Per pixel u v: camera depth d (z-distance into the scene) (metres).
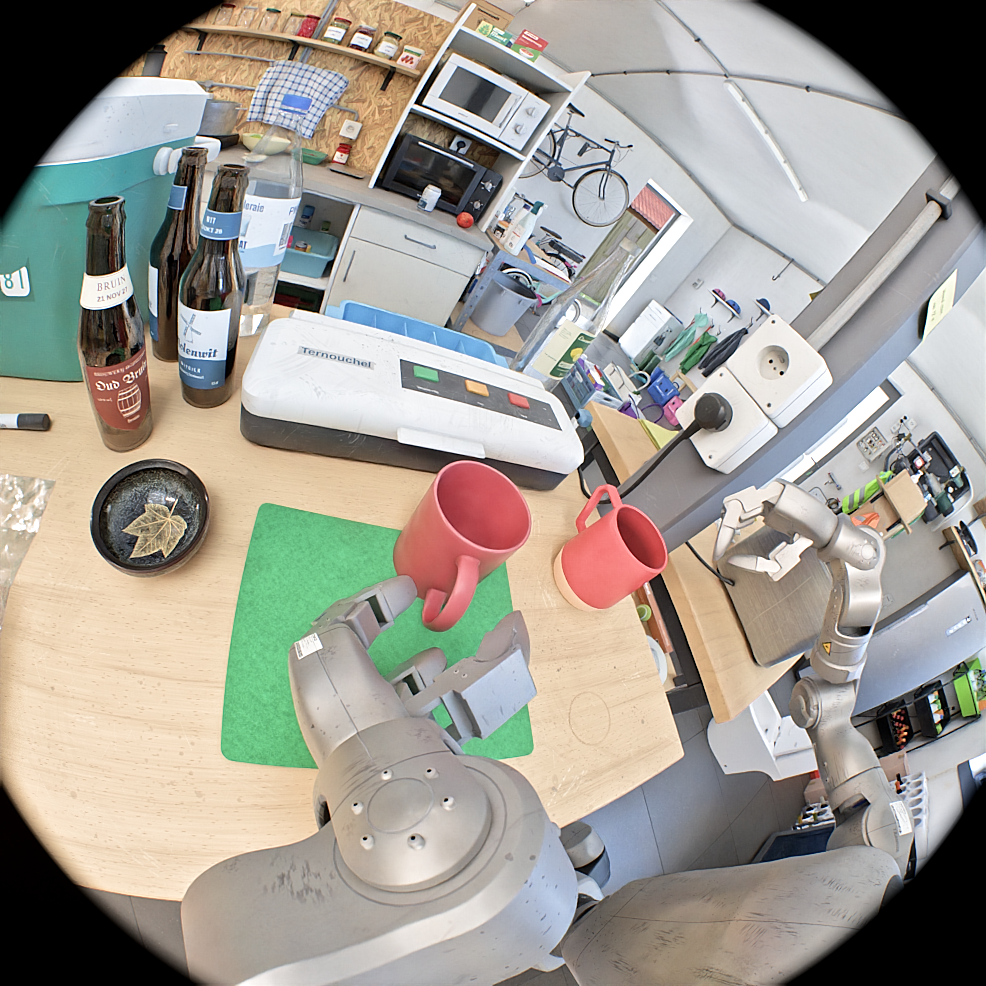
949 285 0.150
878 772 0.175
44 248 0.109
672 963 0.115
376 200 1.066
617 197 3.346
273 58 0.699
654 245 4.204
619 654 0.387
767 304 3.242
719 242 3.863
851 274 0.237
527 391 0.459
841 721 0.254
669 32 0.837
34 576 0.137
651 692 0.376
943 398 1.701
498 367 0.466
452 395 0.371
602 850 0.393
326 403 0.290
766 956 0.077
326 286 1.351
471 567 0.250
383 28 0.728
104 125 0.075
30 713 0.093
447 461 0.385
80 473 0.195
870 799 0.158
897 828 0.113
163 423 0.265
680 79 1.287
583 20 1.091
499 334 1.795
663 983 0.100
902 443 2.024
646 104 2.002
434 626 0.255
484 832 0.057
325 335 0.329
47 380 0.198
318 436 0.314
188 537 0.218
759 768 1.286
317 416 0.295
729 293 3.813
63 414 0.201
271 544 0.268
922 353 1.655
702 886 0.193
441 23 0.756
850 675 0.251
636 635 0.419
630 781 0.293
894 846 0.101
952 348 1.160
